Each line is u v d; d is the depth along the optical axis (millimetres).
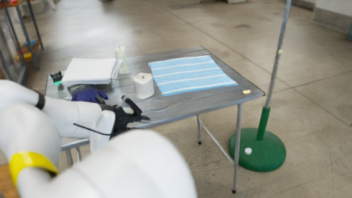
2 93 337
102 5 5853
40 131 246
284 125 1798
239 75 1013
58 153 257
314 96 2123
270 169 1420
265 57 2869
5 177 1163
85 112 448
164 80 981
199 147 1639
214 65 1087
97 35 3774
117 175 146
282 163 1457
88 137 471
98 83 927
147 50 3133
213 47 3162
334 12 3726
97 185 139
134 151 162
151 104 849
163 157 163
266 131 1652
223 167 1484
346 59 2811
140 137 174
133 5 5640
